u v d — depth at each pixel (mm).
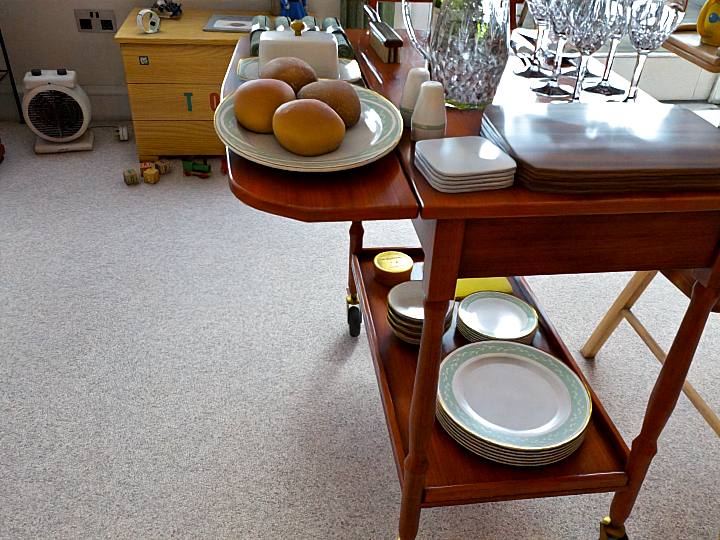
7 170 2370
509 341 1255
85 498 1241
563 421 1095
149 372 1530
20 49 2627
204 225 2109
